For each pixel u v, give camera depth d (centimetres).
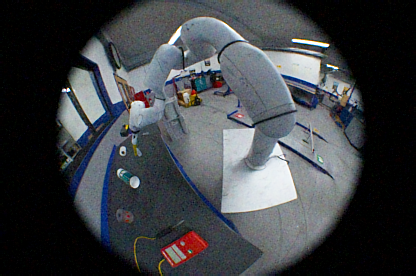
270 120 12.1
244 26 131.0
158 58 15.3
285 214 48.2
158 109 32.8
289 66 223.0
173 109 156.1
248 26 130.1
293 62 190.3
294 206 49.8
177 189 27.2
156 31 102.5
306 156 88.9
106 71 44.5
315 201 35.7
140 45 134.1
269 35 154.2
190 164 135.9
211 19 7.4
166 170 34.2
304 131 138.8
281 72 282.8
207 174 119.2
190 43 13.6
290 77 257.9
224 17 84.0
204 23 8.1
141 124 25.3
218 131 189.2
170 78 382.7
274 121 11.7
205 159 140.1
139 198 22.5
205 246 9.6
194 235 12.6
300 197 54.1
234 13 70.9
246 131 50.9
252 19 83.2
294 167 91.4
